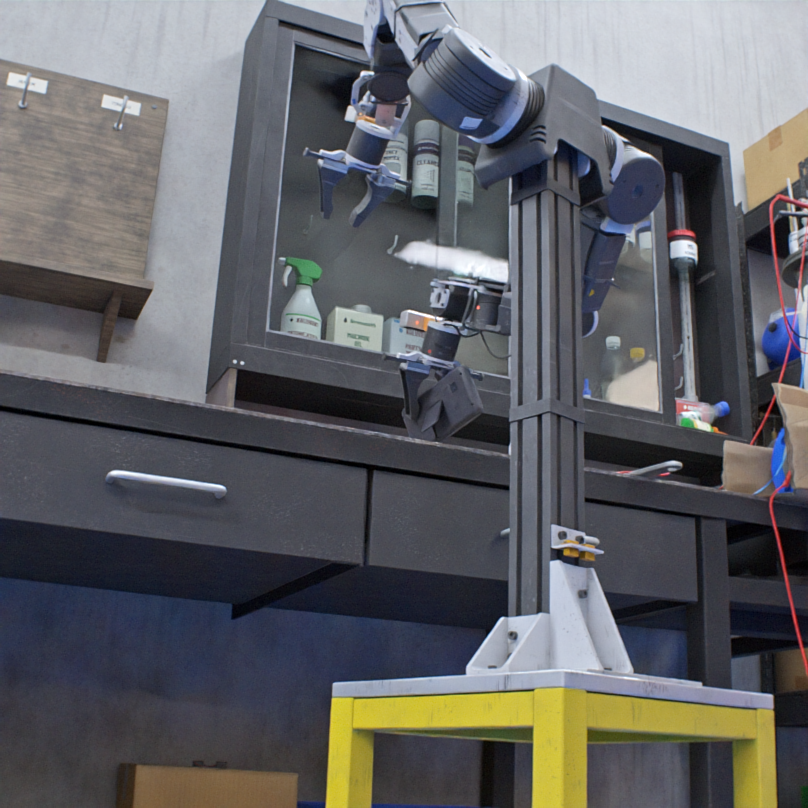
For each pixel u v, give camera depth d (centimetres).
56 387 135.6
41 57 229.2
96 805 191.9
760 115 317.8
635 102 297.5
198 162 237.4
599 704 97.9
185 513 139.0
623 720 99.7
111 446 137.5
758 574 194.1
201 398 222.4
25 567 168.6
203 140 239.5
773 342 277.0
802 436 176.6
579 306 133.4
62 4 234.9
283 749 208.7
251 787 171.7
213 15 249.9
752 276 296.5
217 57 247.1
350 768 112.4
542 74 137.6
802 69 333.1
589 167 139.0
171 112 238.3
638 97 298.5
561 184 136.3
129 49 238.5
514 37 286.1
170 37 243.6
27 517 130.8
